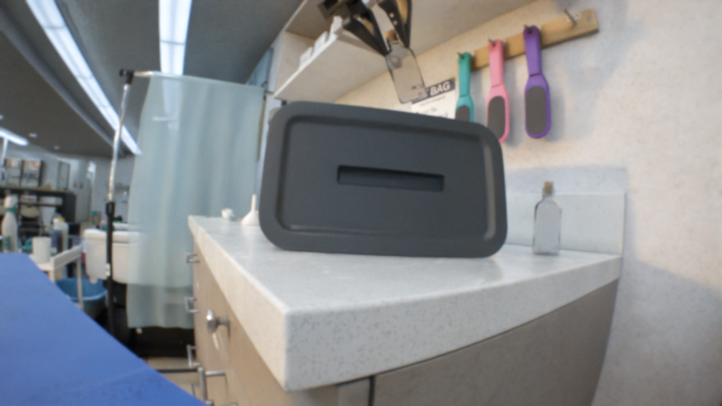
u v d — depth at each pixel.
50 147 5.958
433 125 0.341
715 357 0.237
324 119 0.327
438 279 0.193
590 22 0.423
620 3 0.373
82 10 1.588
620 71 0.397
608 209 0.415
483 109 0.669
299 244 0.297
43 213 6.539
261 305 0.141
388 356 0.139
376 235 0.311
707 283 0.271
